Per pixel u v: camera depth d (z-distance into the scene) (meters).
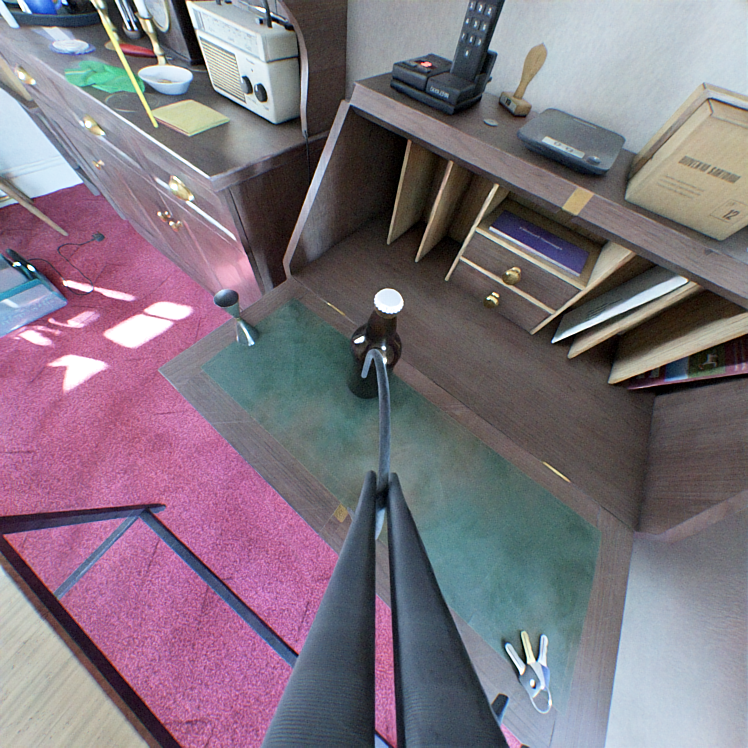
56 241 1.455
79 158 1.207
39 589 0.418
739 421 0.376
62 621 0.401
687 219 0.311
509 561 0.358
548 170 0.347
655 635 0.563
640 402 0.518
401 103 0.401
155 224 1.132
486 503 0.391
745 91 0.348
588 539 0.384
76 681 0.362
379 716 0.752
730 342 0.444
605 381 0.533
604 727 0.292
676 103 0.386
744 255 0.300
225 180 0.534
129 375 1.141
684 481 0.387
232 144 0.580
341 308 0.541
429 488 0.391
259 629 0.717
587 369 0.543
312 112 0.609
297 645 0.801
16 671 0.360
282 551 0.908
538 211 0.545
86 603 0.789
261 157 0.569
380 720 0.748
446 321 0.559
